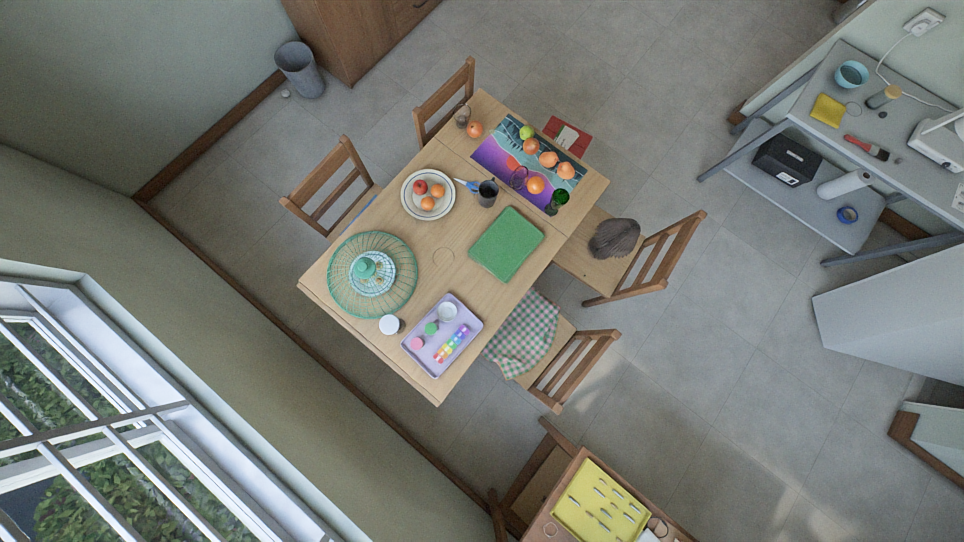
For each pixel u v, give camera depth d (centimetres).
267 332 184.0
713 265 231.0
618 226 151.8
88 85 167.3
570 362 150.1
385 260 145.5
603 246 164.8
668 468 202.0
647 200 239.8
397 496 134.2
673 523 129.8
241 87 228.2
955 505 203.8
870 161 167.9
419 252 148.3
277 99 246.3
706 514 197.5
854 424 211.6
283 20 222.5
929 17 158.9
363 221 150.4
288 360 171.9
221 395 111.0
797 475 204.0
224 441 103.7
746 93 262.6
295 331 211.2
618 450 203.2
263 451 106.7
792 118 173.1
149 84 186.6
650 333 219.2
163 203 226.1
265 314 203.1
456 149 159.9
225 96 223.5
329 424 145.1
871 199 223.9
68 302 111.0
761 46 272.9
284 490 102.4
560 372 149.1
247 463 102.7
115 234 157.3
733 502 199.4
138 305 121.7
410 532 119.9
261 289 216.1
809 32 277.7
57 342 104.3
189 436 103.7
